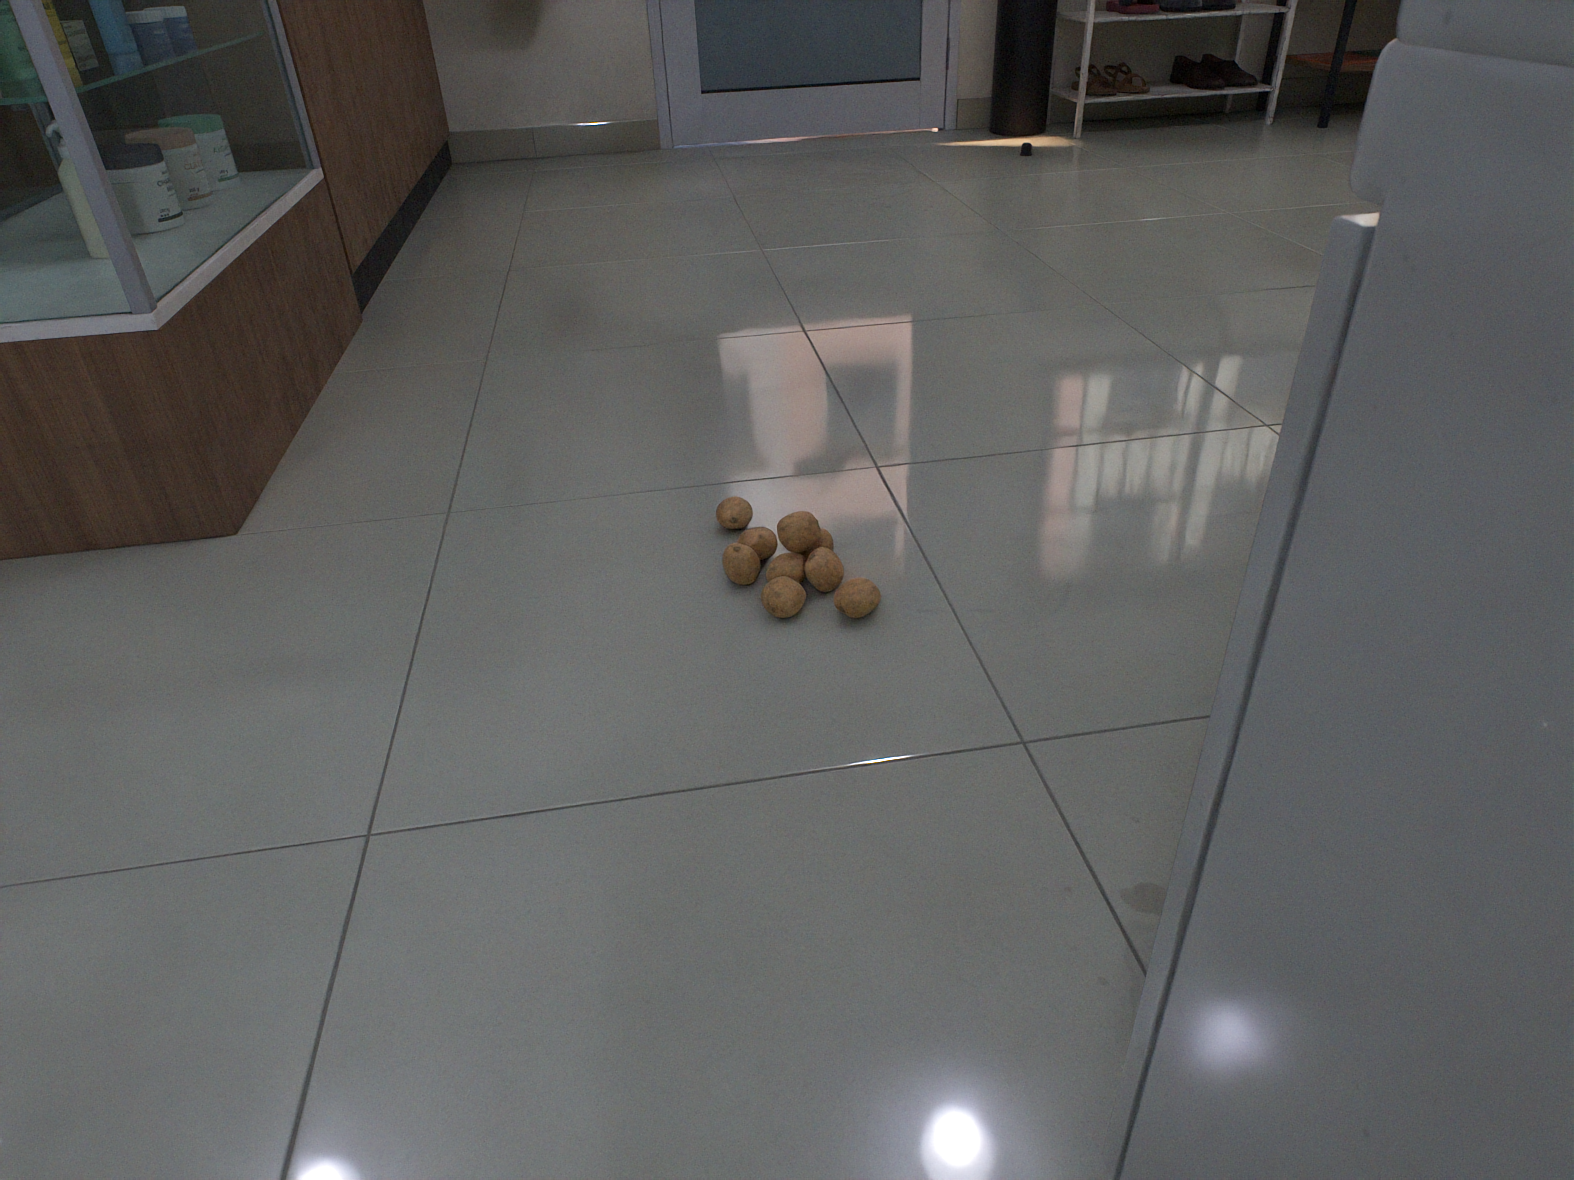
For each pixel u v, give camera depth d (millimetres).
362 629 1163
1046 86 3535
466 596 1214
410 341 1989
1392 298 291
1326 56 3634
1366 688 322
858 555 1260
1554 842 258
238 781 959
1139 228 2501
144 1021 748
